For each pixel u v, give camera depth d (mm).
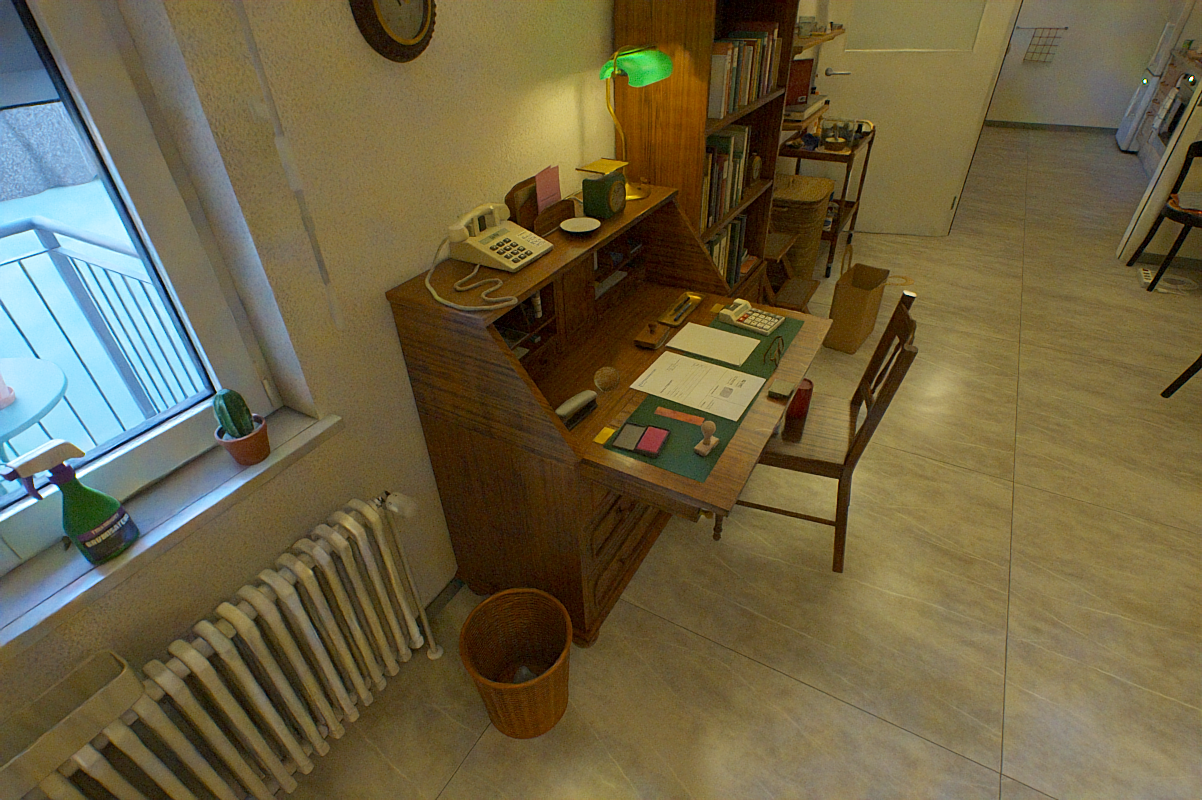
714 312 1924
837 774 1524
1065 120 6719
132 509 1125
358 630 1423
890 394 1599
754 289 2921
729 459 1357
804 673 1741
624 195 1739
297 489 1336
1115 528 2140
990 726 1607
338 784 1541
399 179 1346
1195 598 1901
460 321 1301
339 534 1315
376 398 1465
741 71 2107
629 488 1352
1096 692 1671
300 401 1338
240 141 1033
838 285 2988
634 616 1911
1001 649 1783
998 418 2663
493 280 1388
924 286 3740
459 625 1904
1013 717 1624
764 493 2333
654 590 1988
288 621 1295
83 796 968
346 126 1198
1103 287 3654
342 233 1257
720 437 1419
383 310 1409
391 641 1613
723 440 1410
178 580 1153
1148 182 5241
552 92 1730
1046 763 1529
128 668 986
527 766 1562
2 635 915
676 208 1935
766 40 2251
